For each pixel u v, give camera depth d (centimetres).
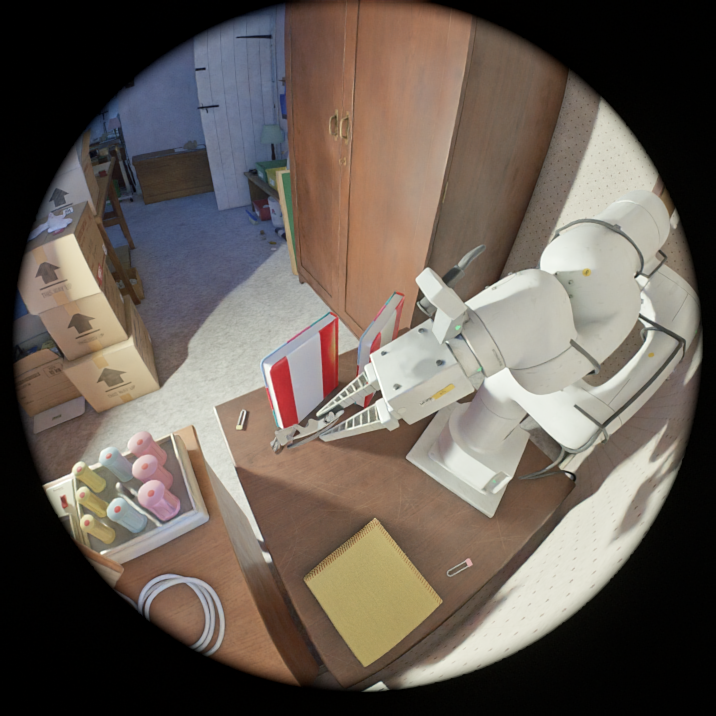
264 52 250.9
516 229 127.2
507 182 103.9
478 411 46.8
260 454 56.1
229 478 120.7
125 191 360.9
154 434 131.6
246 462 54.8
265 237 277.8
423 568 43.9
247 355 171.3
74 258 96.0
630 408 30.5
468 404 57.0
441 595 41.1
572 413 32.9
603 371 118.1
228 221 306.0
